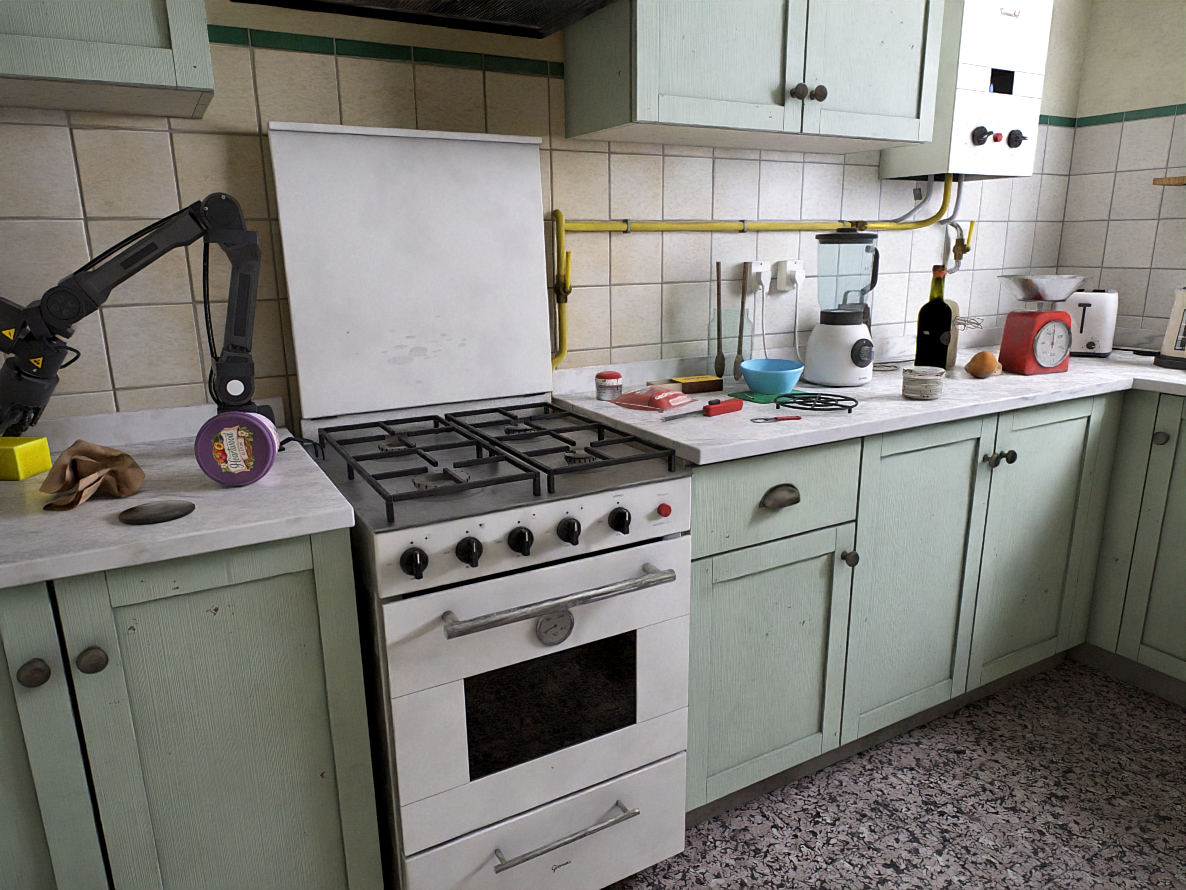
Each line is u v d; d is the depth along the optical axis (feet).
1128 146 8.348
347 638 3.876
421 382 5.476
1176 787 6.016
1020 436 6.322
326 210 5.012
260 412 4.592
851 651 5.817
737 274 6.930
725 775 5.436
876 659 6.027
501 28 5.471
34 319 3.943
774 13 5.415
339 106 5.086
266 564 3.608
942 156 6.869
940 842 5.498
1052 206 8.884
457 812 4.241
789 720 5.682
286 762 3.887
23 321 3.988
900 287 7.966
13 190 4.368
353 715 3.980
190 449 4.711
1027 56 7.013
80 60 3.614
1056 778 6.132
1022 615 6.913
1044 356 6.863
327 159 4.971
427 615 3.902
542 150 5.817
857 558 5.463
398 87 5.232
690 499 4.587
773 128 5.586
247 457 3.927
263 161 4.941
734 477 4.888
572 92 5.687
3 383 4.004
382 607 3.788
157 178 4.684
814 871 5.259
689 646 5.009
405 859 4.163
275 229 5.055
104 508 3.665
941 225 8.064
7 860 3.369
